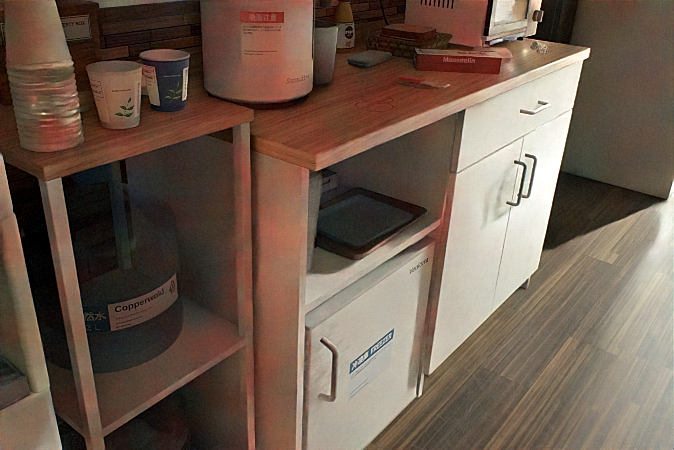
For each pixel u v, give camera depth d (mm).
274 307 1148
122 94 839
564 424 1656
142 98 1004
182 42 1336
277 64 1105
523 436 1611
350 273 1238
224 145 1085
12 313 774
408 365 1588
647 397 1765
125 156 817
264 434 1310
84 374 883
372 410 1496
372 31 1705
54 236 781
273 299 1142
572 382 1809
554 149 1944
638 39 2894
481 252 1706
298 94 1158
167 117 921
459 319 1732
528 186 1853
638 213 2894
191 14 1335
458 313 1711
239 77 1109
